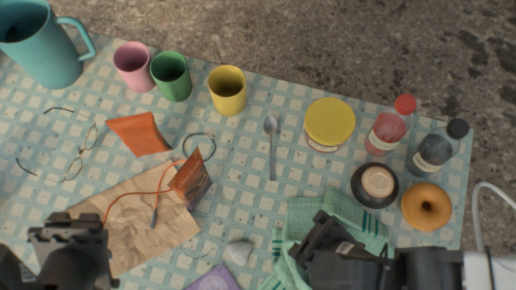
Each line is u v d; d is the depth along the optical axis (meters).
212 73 0.849
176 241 0.815
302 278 0.782
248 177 0.866
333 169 0.873
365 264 0.469
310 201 0.845
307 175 0.868
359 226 0.795
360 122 0.911
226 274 0.793
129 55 0.906
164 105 0.925
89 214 0.471
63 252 0.450
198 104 0.926
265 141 0.895
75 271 0.436
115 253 0.807
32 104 0.925
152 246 0.812
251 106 0.924
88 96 0.932
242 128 0.905
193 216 0.836
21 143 0.891
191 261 0.805
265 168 0.873
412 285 0.473
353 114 0.832
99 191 0.854
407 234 0.825
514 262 0.434
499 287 0.430
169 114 0.917
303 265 0.582
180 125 0.907
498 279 0.433
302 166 0.875
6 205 0.842
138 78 0.872
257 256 0.809
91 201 0.843
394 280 0.491
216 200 0.848
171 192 0.849
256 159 0.880
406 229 0.828
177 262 0.804
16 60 0.821
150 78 0.901
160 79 0.916
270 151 0.876
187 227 0.815
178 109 0.921
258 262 0.805
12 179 0.862
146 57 0.913
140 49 0.893
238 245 0.792
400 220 0.835
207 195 0.852
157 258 0.806
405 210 0.811
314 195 0.853
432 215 0.799
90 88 0.939
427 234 0.825
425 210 0.842
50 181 0.861
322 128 0.821
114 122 0.705
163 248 0.810
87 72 0.954
